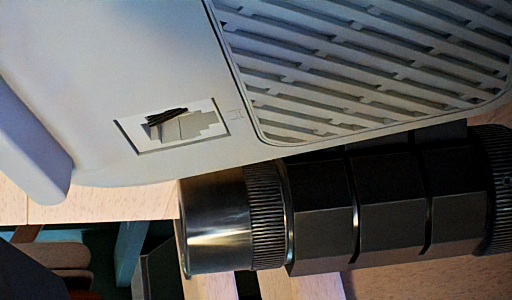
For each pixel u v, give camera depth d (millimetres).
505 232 195
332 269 202
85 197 249
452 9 122
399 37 130
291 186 193
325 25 123
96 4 112
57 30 116
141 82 131
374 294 315
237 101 139
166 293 696
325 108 145
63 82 127
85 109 135
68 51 121
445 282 313
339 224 192
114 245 1958
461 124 201
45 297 68
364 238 193
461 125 201
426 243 199
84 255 1235
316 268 200
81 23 115
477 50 135
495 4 122
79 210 257
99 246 1951
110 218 265
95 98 133
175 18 117
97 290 1903
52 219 261
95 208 257
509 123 239
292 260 197
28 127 134
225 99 138
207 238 192
